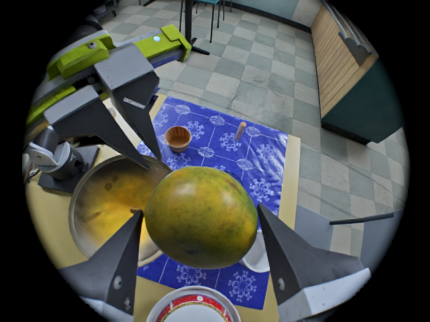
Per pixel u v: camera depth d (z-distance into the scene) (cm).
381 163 157.3
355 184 141.0
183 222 8.8
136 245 9.8
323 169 142.8
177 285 34.9
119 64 11.7
